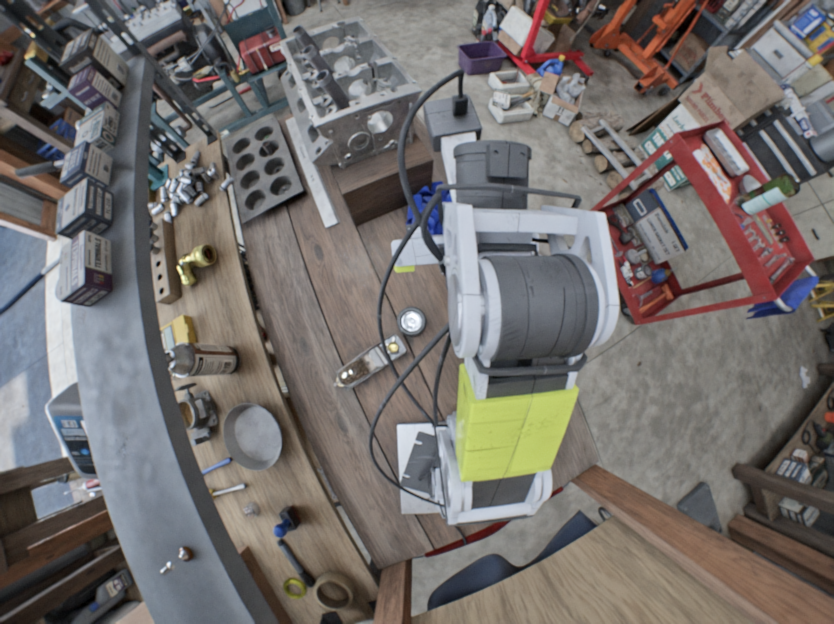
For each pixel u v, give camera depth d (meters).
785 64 1.057
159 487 0.224
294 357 0.569
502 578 0.414
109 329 0.259
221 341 0.555
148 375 0.249
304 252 0.613
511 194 0.160
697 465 1.252
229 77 1.208
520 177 0.147
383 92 0.387
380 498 0.512
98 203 0.269
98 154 0.287
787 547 0.818
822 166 0.859
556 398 0.135
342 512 1.256
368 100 0.383
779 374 1.346
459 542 0.592
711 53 0.952
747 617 0.144
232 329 0.560
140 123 0.337
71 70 0.278
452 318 0.136
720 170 0.752
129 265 0.276
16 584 0.649
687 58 1.715
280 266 0.608
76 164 0.255
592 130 1.512
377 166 0.498
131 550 0.206
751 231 0.696
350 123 0.404
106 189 0.287
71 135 1.511
